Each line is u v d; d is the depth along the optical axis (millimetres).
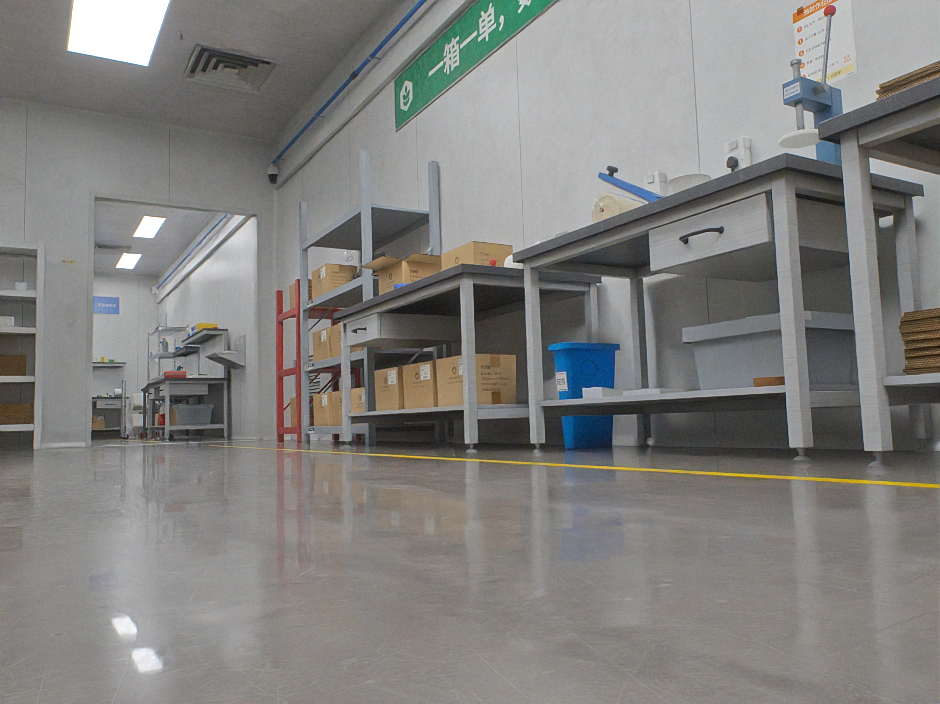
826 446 2420
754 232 1953
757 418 2674
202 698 350
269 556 729
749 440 2695
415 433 4998
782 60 2614
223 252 9969
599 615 475
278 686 363
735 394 2017
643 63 3207
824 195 1983
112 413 14115
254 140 7822
